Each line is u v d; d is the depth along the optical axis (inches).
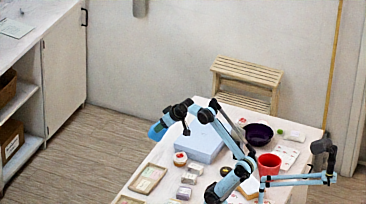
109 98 244.79
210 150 176.42
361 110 216.74
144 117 243.41
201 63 227.99
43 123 227.18
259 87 221.67
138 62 235.24
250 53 221.13
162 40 229.05
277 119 189.63
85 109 246.11
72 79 234.12
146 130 239.81
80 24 230.40
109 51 237.06
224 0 216.62
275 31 215.49
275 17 213.64
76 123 240.99
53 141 234.50
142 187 170.57
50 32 216.88
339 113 219.80
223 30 220.84
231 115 190.12
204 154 175.91
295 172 176.14
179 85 233.88
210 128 181.99
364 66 210.38
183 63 230.06
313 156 228.88
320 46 212.84
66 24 223.40
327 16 208.30
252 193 168.06
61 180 222.43
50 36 217.39
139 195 169.12
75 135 236.89
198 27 223.12
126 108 244.24
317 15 209.16
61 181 222.13
